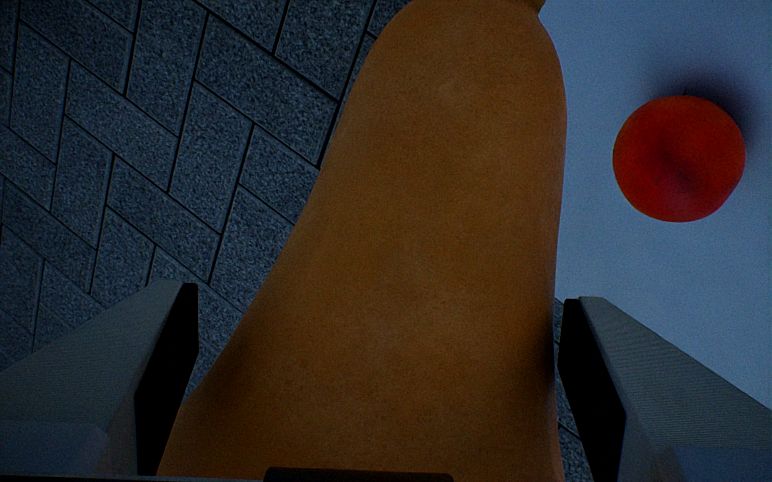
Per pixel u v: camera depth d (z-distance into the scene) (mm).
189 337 145
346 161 147
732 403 120
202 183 1524
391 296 136
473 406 133
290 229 1465
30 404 113
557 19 504
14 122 1719
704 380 126
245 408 136
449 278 136
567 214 550
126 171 1613
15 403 113
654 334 139
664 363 130
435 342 134
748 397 122
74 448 100
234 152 1457
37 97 1654
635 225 530
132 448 120
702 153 448
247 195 1483
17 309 1984
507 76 143
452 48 144
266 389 136
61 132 1669
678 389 123
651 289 542
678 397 121
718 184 452
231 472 132
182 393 141
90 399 114
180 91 1465
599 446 125
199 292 1643
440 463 130
